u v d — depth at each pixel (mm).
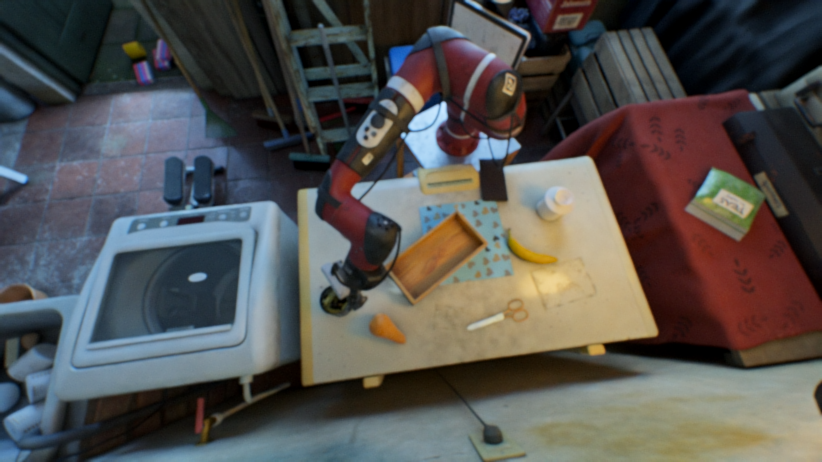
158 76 2314
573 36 1852
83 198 1996
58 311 923
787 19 1131
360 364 858
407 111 610
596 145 1235
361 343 875
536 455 502
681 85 1443
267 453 686
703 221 951
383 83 2307
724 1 1251
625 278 938
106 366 779
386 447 622
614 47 1447
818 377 705
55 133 2148
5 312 913
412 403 945
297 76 1584
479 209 1006
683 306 961
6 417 991
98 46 2403
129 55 2307
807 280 897
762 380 732
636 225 1103
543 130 2123
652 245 1054
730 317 859
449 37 584
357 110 2217
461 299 916
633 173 1084
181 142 2132
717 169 1012
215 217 985
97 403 896
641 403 679
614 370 1022
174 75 2319
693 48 1385
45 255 1872
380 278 679
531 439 566
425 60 595
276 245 990
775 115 970
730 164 1018
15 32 1885
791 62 1094
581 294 922
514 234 981
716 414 572
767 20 1159
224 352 790
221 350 791
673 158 1023
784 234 937
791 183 917
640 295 922
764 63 1149
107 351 790
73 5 2219
